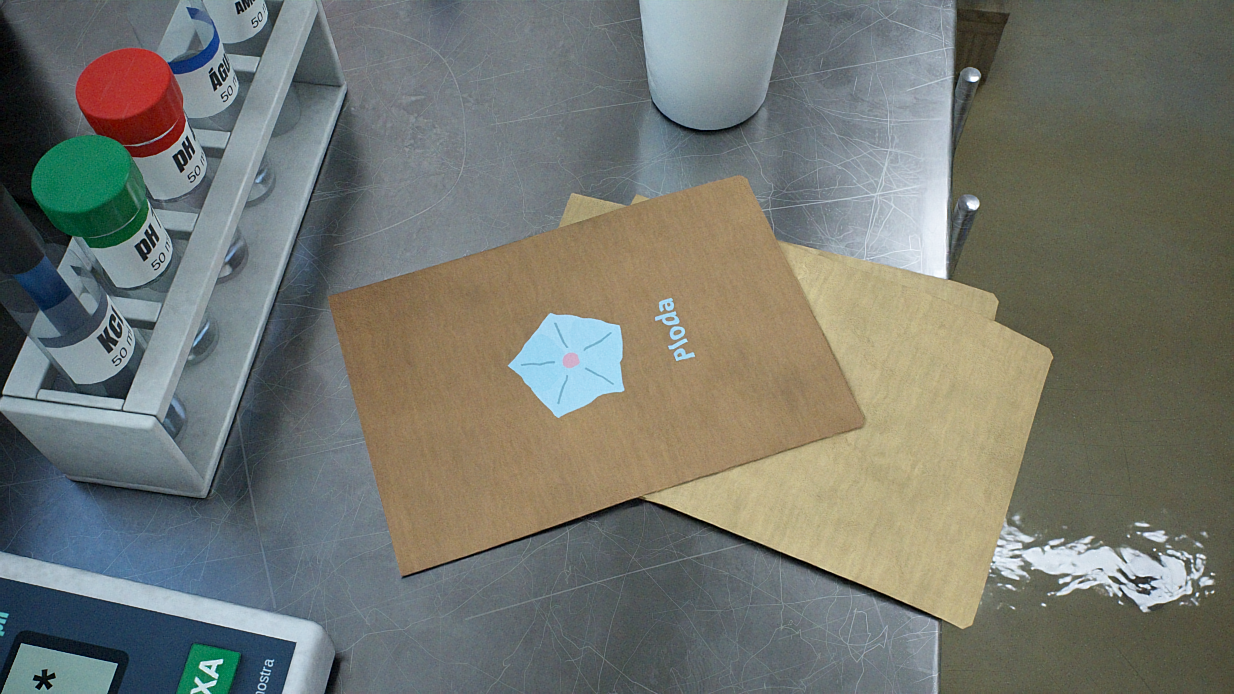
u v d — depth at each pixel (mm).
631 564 483
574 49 619
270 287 544
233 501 500
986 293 542
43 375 455
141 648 424
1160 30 1821
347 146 591
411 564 482
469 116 599
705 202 563
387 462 506
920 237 557
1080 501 1452
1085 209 1662
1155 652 1361
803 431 505
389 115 600
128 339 451
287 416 519
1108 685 1344
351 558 487
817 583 477
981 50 1716
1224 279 1601
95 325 427
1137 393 1521
